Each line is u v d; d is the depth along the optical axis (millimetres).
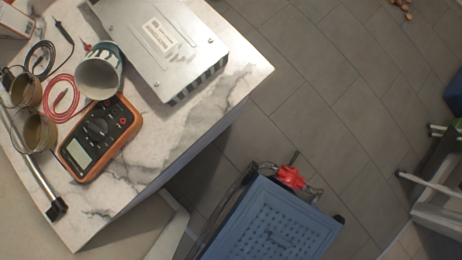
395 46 1394
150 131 448
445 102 1360
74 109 448
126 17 412
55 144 446
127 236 679
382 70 1379
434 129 1350
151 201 1058
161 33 409
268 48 1385
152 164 443
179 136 447
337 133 1348
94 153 409
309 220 1137
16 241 326
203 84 454
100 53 359
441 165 1327
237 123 1352
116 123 413
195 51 407
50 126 406
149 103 452
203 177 1330
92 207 436
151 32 409
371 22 1406
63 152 409
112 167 443
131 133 429
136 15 413
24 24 429
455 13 1424
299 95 1364
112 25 406
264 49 1384
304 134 1348
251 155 1339
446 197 1121
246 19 1399
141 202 962
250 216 1140
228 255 1125
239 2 1408
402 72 1380
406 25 1410
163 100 400
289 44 1387
